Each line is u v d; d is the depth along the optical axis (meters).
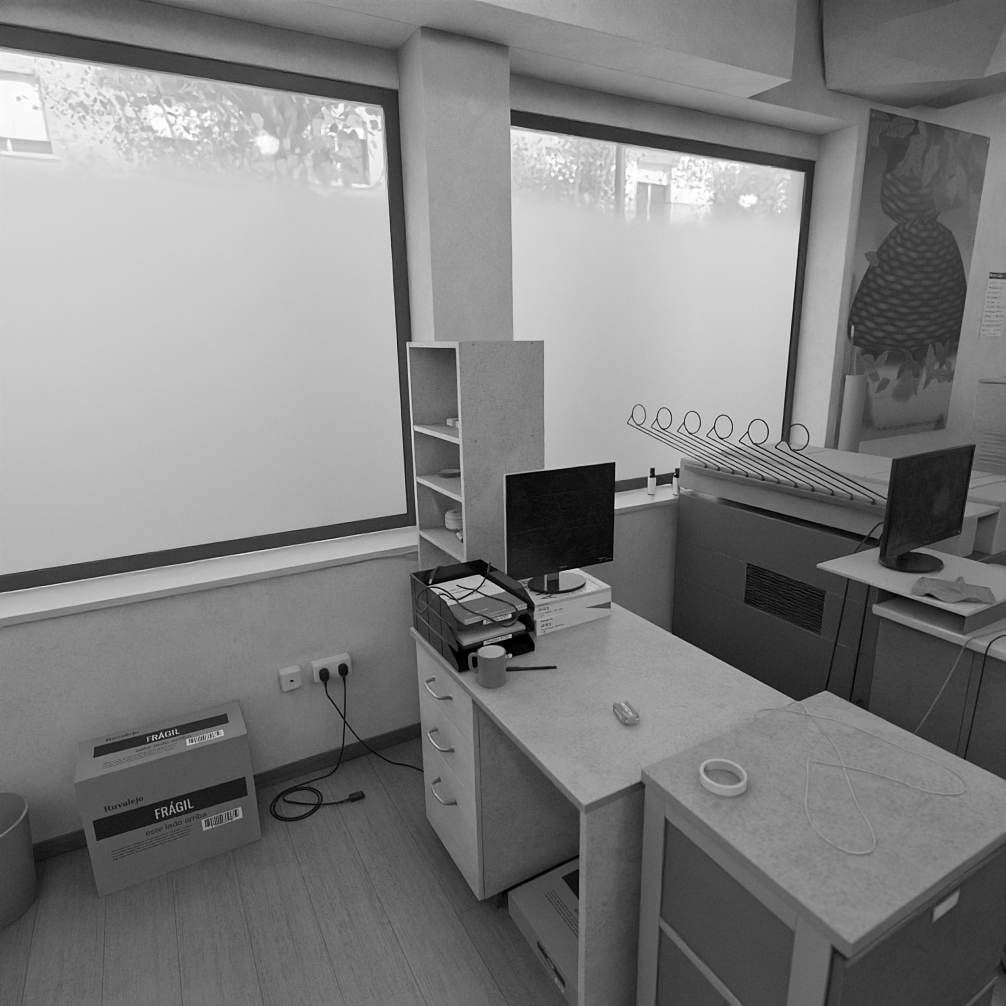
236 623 2.421
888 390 4.087
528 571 2.104
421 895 2.090
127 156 2.176
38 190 2.083
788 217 3.722
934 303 4.129
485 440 2.181
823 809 1.237
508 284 2.667
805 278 3.861
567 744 1.529
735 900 1.184
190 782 2.171
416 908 2.043
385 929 1.973
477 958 1.876
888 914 1.013
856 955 1.008
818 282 3.793
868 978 1.052
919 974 1.154
